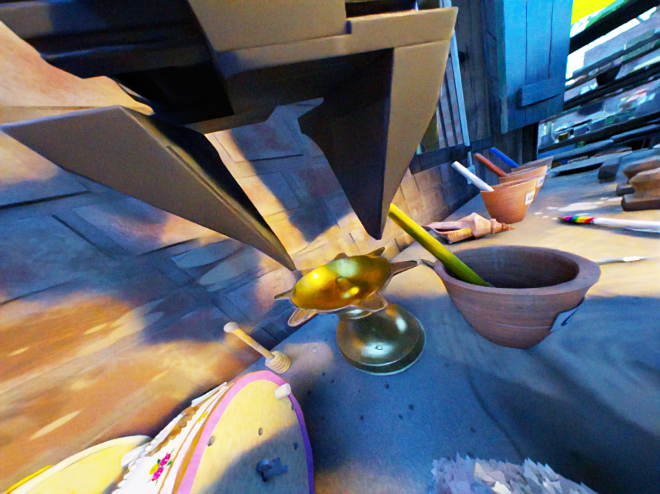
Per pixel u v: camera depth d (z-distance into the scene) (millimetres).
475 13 613
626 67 3941
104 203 152
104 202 152
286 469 86
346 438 118
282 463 94
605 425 87
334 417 132
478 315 118
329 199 298
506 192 299
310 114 88
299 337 236
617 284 153
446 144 677
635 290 143
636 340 113
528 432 94
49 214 139
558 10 633
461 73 725
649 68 734
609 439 83
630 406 90
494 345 140
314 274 196
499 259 137
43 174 134
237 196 65
